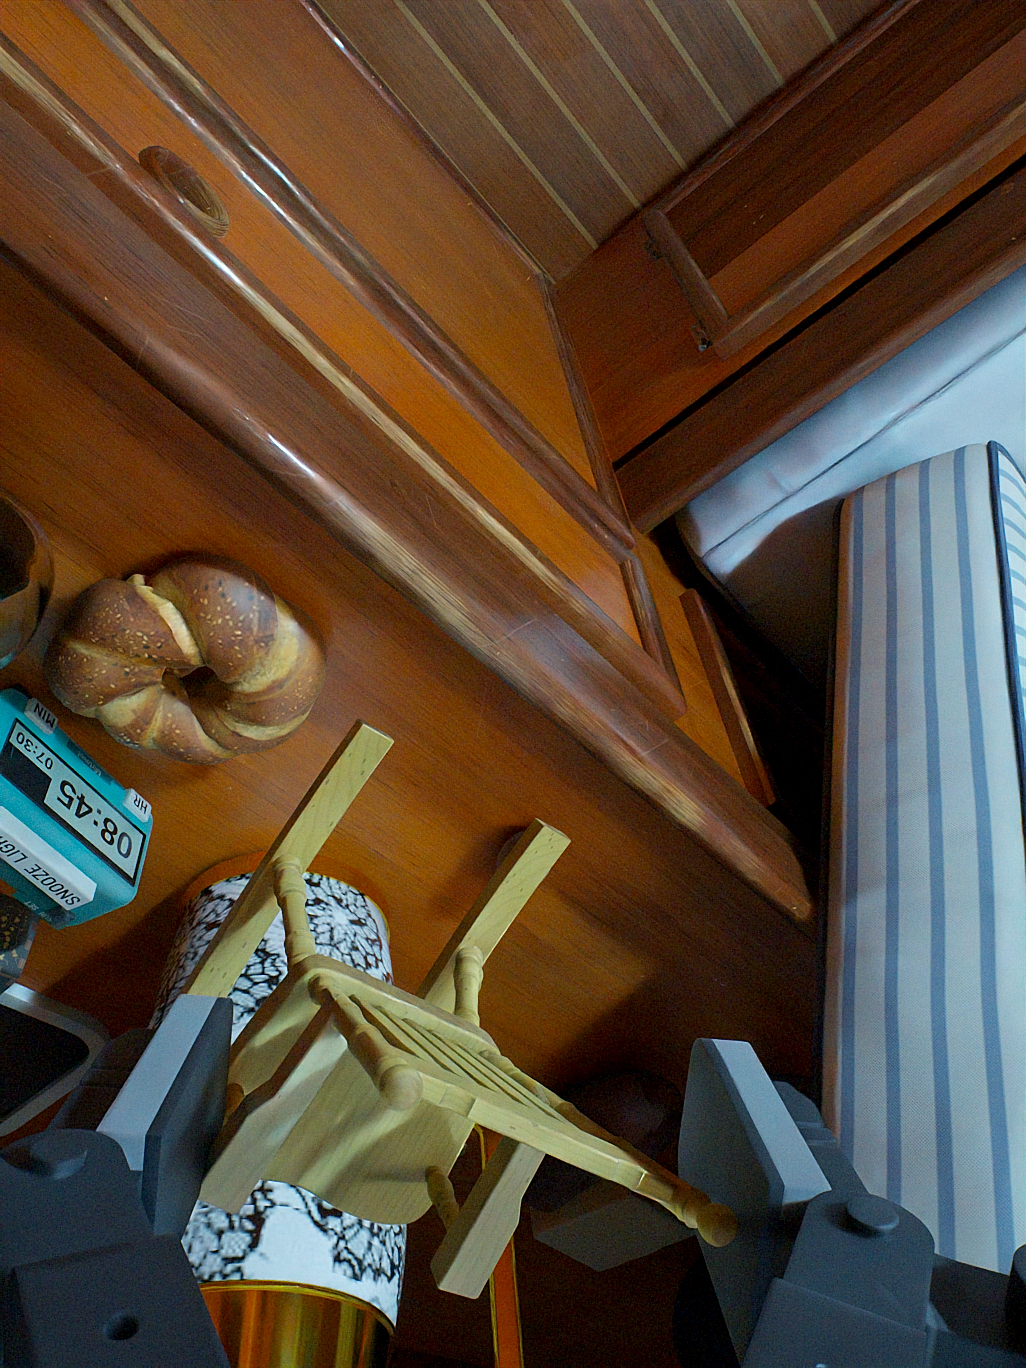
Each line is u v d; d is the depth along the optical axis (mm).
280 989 162
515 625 461
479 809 561
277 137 626
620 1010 685
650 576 796
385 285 608
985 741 555
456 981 195
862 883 553
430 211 857
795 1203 116
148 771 527
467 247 894
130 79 487
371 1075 114
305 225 547
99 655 441
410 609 478
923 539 664
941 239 794
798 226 922
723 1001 687
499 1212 153
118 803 511
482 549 483
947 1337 101
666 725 551
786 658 890
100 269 348
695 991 678
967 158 809
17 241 332
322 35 925
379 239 678
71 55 448
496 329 799
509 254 1043
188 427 417
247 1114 140
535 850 200
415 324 622
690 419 879
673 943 645
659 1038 709
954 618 614
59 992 632
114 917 593
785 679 985
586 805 565
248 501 439
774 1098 134
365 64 972
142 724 469
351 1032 128
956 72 897
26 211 333
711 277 973
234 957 190
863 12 1106
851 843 571
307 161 648
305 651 457
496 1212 152
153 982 632
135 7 530
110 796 508
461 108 1135
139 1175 112
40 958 611
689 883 611
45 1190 100
